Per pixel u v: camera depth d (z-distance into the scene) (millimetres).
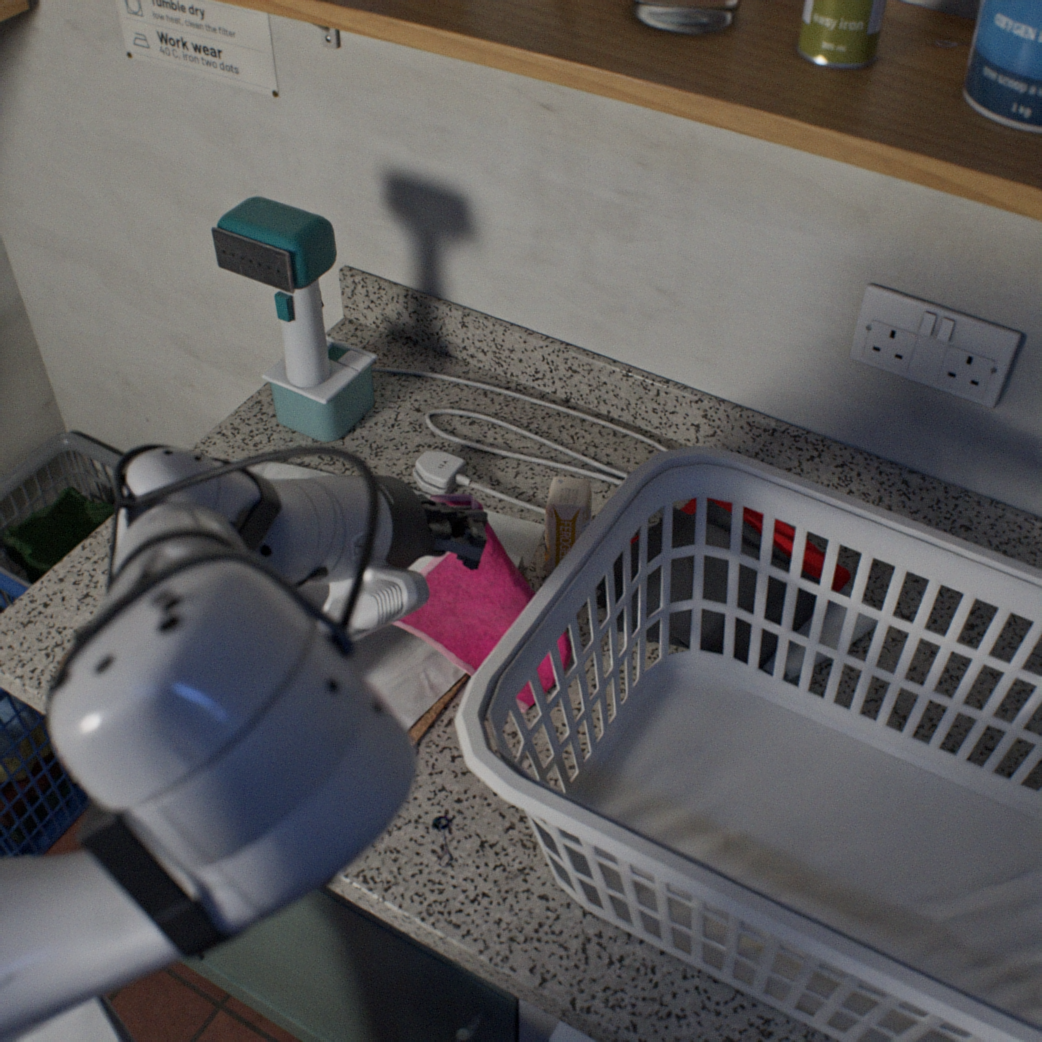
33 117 1551
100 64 1414
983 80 734
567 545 1111
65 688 359
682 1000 857
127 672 339
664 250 1161
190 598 355
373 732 380
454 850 944
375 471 1258
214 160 1419
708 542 1153
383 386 1360
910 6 877
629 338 1258
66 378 1957
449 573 1009
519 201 1216
